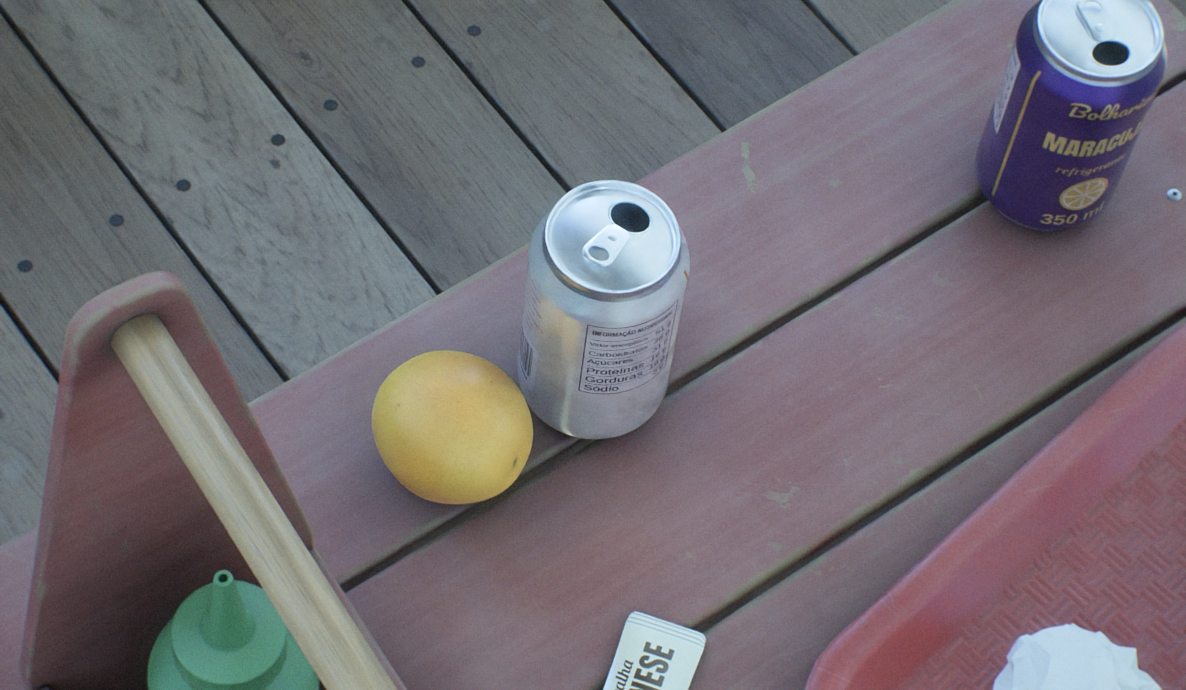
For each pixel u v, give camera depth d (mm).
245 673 943
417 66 2187
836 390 1193
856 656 1099
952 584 1124
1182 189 1265
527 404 1178
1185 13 2276
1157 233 1251
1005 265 1235
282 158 2130
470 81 2184
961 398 1196
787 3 2250
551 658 1115
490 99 2184
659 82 2197
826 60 2221
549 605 1128
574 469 1162
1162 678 1128
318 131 2146
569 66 2198
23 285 2050
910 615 1113
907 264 1231
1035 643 1084
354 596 1123
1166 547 1161
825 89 1280
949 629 1129
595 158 2152
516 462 1120
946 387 1198
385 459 1122
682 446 1172
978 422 1190
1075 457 1157
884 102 1279
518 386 1182
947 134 1271
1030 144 1187
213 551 1015
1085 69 1146
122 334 849
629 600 1132
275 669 954
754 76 2207
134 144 2126
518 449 1114
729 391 1189
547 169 2157
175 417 834
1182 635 1139
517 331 1197
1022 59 1162
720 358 1204
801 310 1222
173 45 2180
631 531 1149
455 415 1099
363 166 2132
